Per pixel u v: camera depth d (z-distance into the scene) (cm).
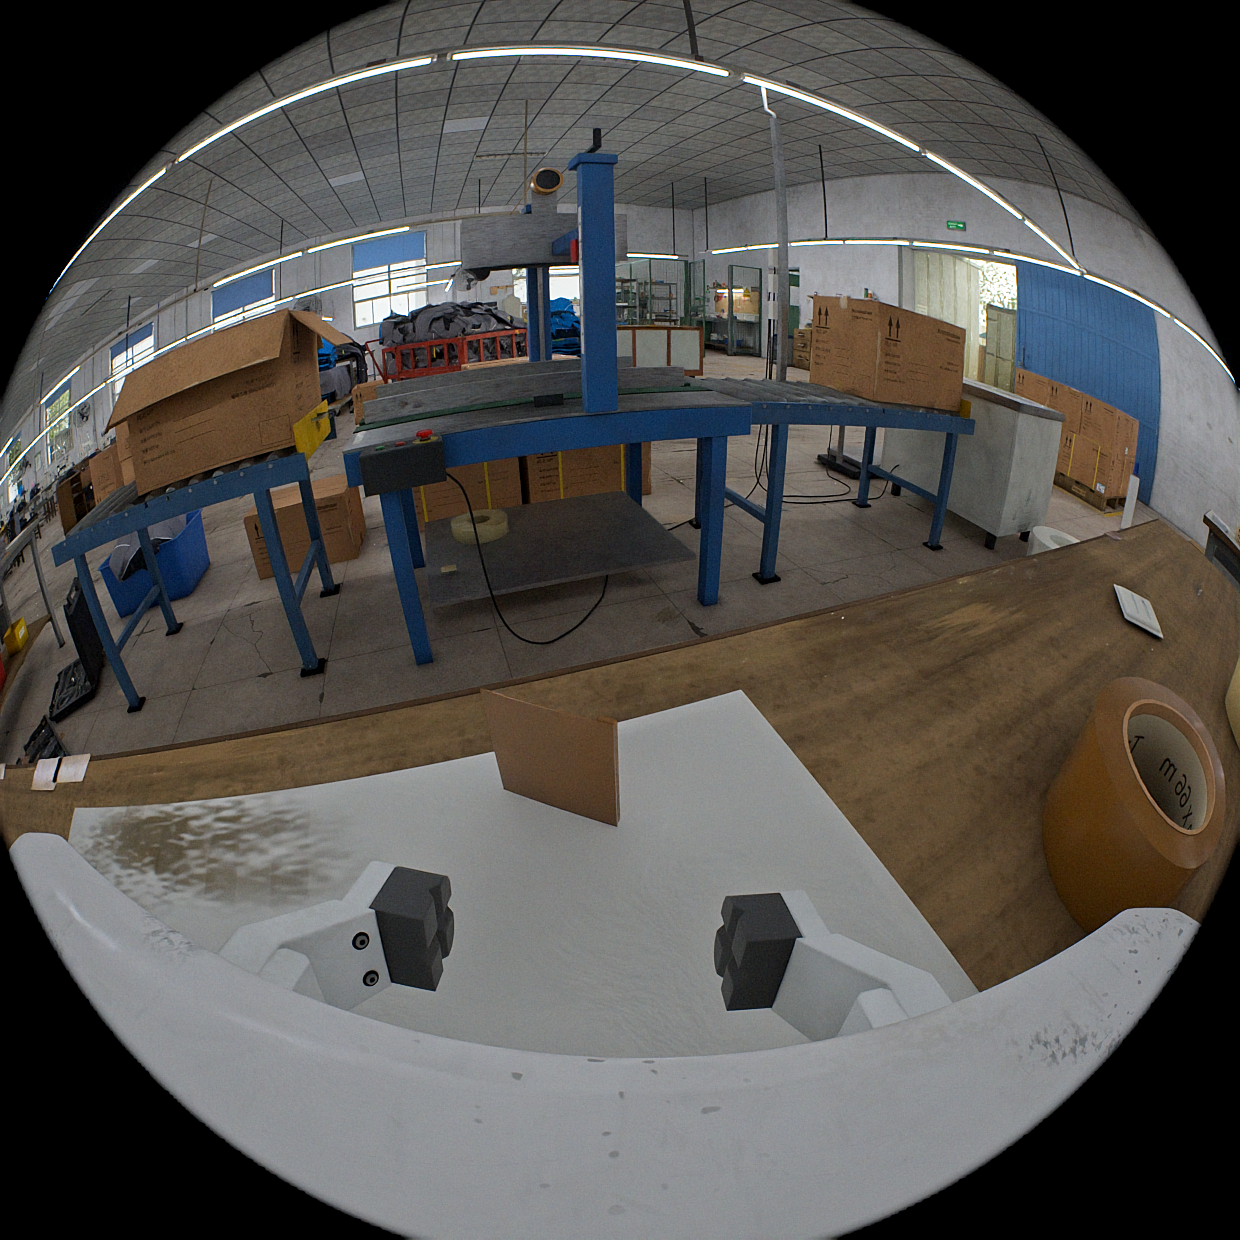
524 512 202.3
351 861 15.7
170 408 98.8
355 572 204.1
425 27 138.8
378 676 146.4
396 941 7.1
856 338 173.7
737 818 17.7
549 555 169.6
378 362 1086.2
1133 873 8.6
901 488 289.5
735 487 278.2
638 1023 11.4
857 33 124.2
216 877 13.8
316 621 172.5
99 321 494.1
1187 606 28.8
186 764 18.4
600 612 174.1
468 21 150.4
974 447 207.3
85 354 623.6
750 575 194.0
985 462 203.3
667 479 289.1
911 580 190.8
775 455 166.4
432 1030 10.8
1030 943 11.0
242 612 179.3
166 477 107.6
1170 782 12.2
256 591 194.0
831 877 15.2
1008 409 180.3
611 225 105.3
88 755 17.0
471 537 177.8
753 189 837.5
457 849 16.6
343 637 163.7
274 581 201.1
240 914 12.7
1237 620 25.6
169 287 653.8
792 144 515.6
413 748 20.7
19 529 304.4
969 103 171.4
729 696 23.3
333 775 19.1
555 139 550.3
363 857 15.9
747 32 189.6
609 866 16.2
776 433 162.7
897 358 170.5
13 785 11.2
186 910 12.0
